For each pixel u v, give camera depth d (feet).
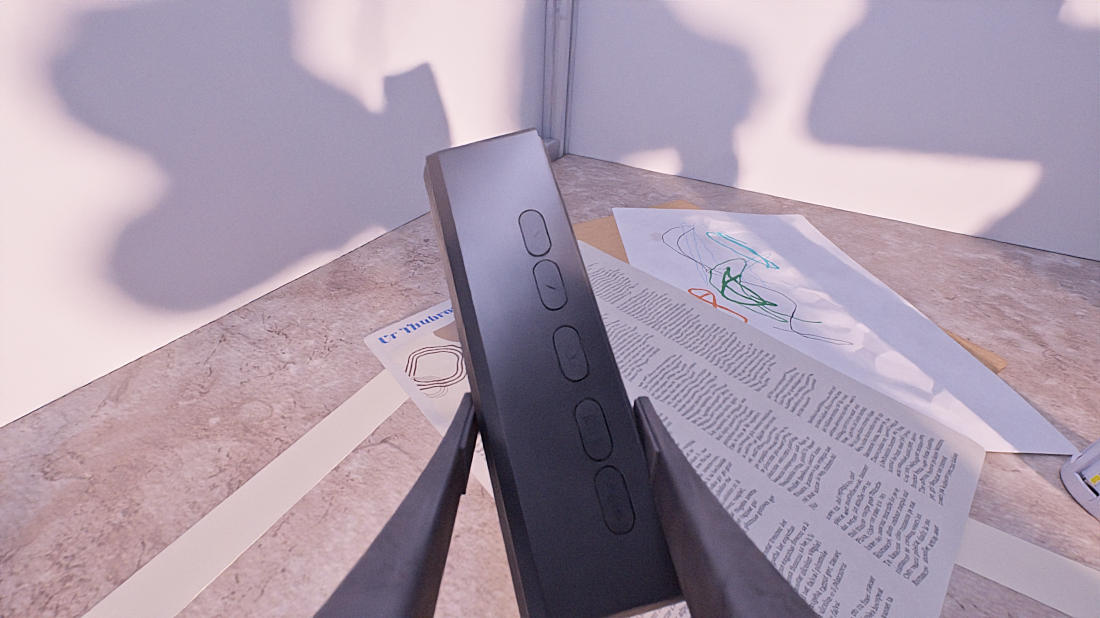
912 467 0.702
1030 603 0.562
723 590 0.239
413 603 0.229
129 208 0.774
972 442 0.747
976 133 1.325
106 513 0.614
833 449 0.722
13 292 0.685
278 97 0.932
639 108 1.782
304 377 0.834
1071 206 1.303
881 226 1.492
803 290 1.120
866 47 1.352
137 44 0.718
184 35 0.766
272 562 0.569
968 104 1.303
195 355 0.873
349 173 1.145
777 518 0.628
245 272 0.988
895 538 0.612
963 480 0.689
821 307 1.060
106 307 0.790
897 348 0.944
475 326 0.416
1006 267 1.284
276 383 0.819
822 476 0.680
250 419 0.751
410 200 1.370
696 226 1.410
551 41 1.730
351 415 0.764
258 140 0.924
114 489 0.642
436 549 0.275
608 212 1.512
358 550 0.584
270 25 0.877
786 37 1.436
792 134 1.561
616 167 1.906
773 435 0.740
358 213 1.210
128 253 0.793
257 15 0.852
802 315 1.030
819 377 0.860
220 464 0.680
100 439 0.710
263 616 0.521
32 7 0.615
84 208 0.724
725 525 0.279
